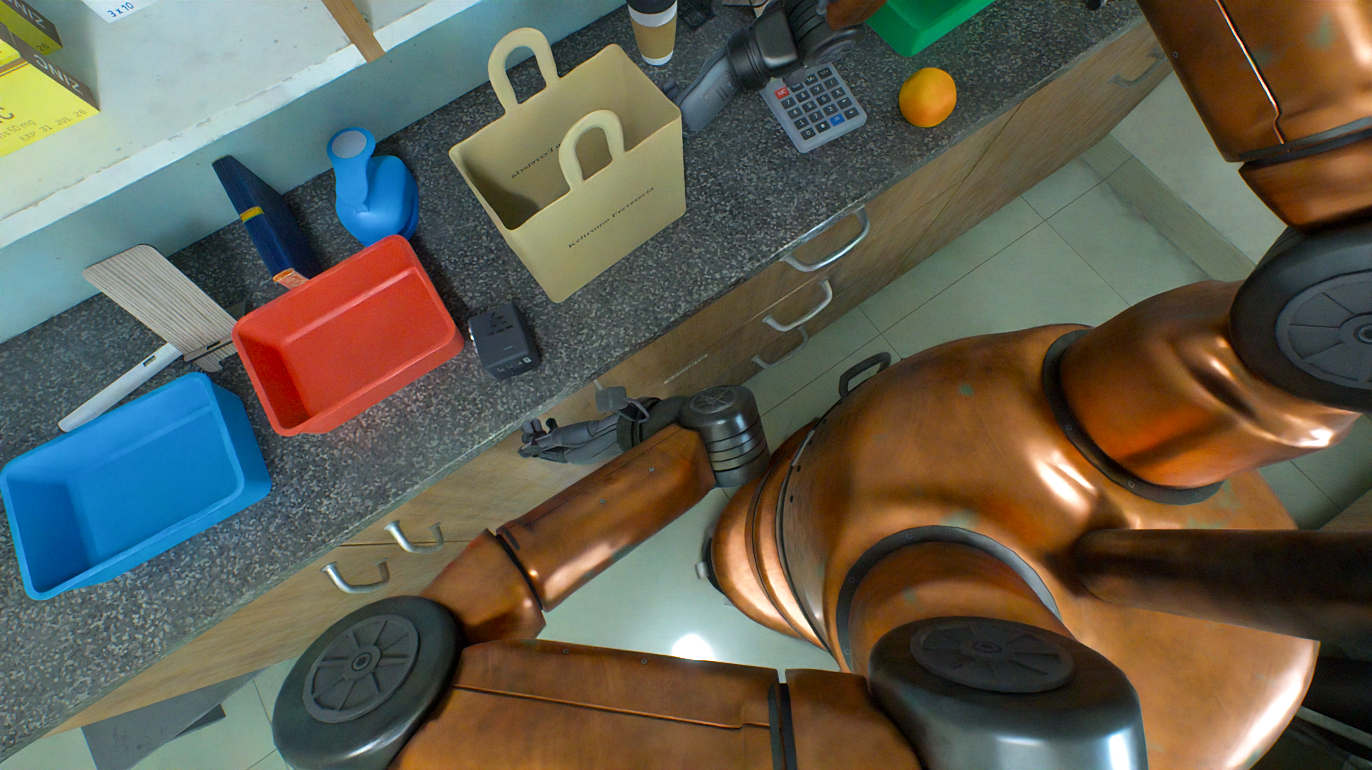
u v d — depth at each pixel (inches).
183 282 24.78
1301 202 12.24
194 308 25.48
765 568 37.57
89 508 25.64
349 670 12.12
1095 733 8.70
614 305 27.51
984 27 31.07
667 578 56.05
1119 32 31.00
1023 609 13.03
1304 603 10.51
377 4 17.77
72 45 17.69
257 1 17.95
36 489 24.66
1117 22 30.79
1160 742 15.48
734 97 30.48
